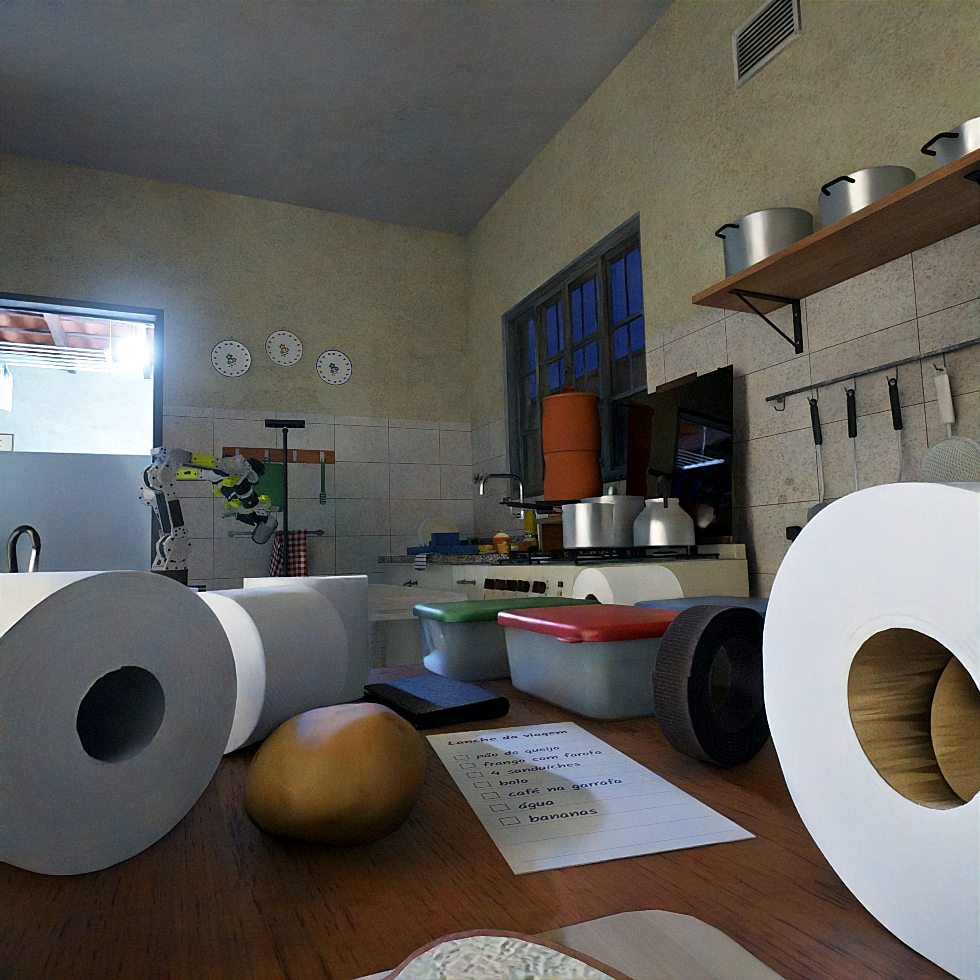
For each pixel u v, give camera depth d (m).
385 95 2.833
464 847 0.284
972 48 1.489
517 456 3.571
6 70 2.627
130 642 0.288
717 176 2.191
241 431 3.466
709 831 0.291
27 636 0.253
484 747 0.428
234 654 0.427
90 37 2.476
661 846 0.278
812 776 0.244
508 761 0.398
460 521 3.924
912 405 1.601
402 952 0.210
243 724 0.421
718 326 2.178
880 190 1.475
